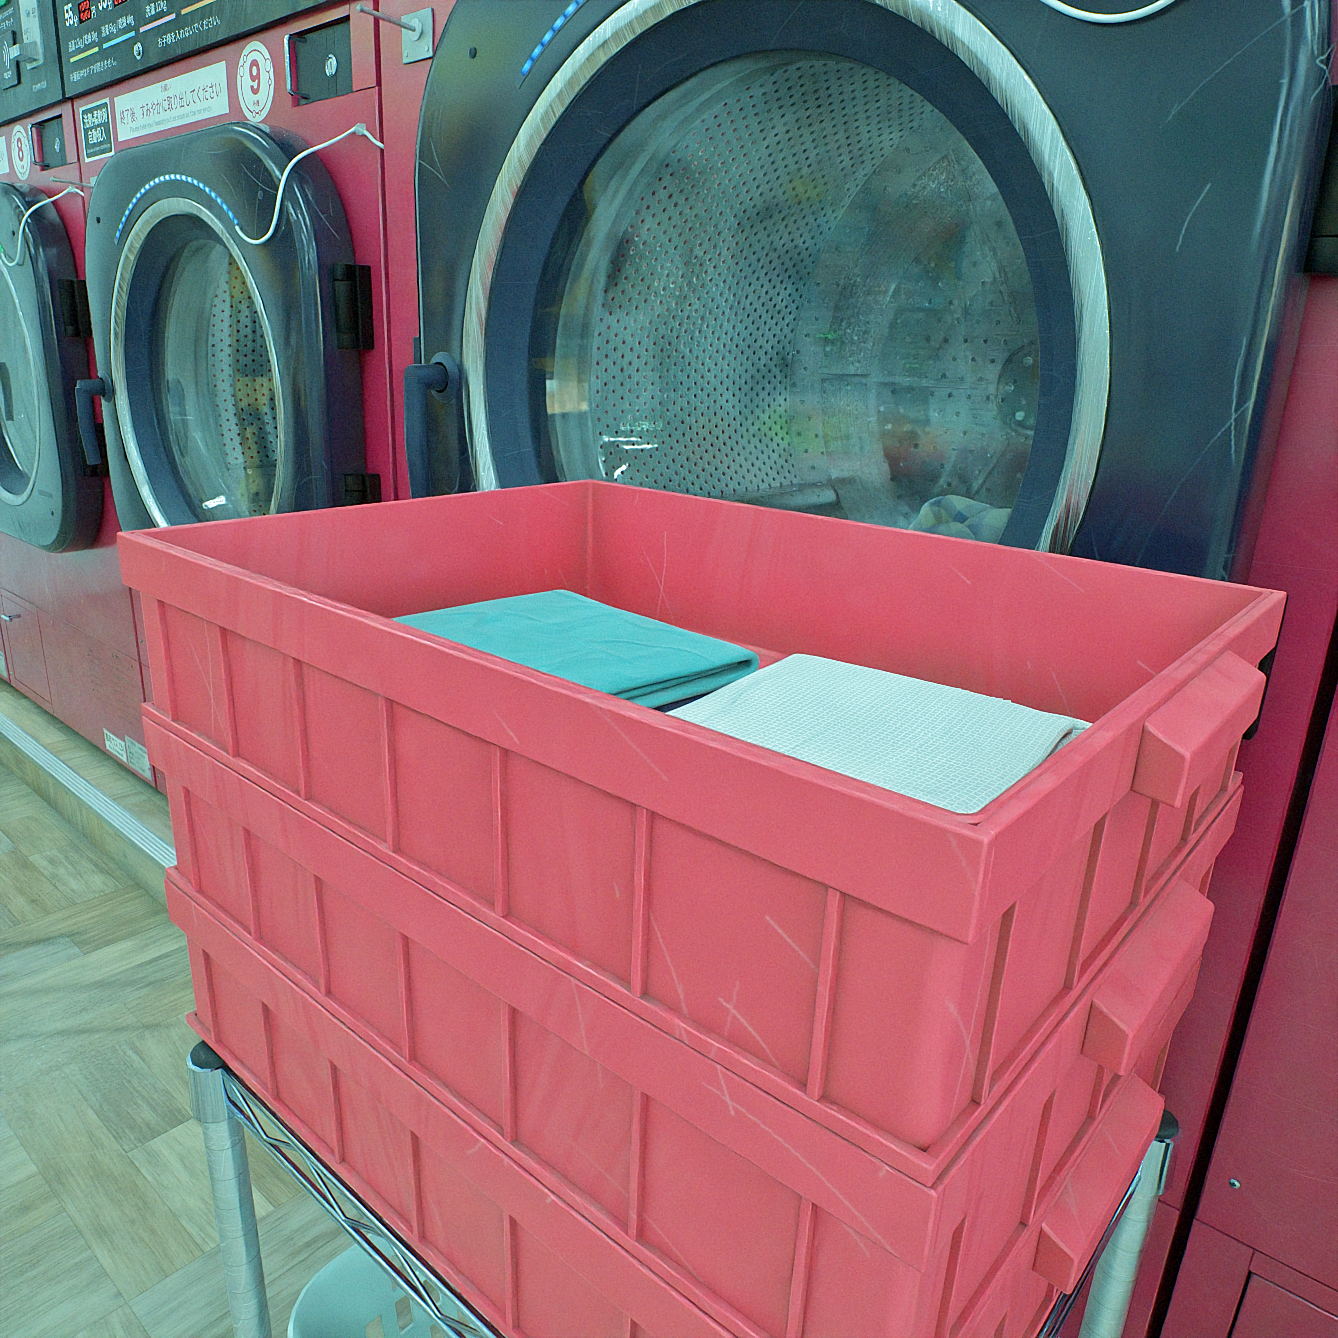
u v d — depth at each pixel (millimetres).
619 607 806
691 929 312
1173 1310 800
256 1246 680
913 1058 266
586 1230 380
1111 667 558
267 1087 579
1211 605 517
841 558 660
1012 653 595
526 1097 397
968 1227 304
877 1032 272
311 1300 694
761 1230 322
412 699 380
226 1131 638
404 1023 444
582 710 317
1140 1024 357
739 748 280
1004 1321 391
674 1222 351
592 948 347
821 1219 303
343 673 411
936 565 616
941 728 436
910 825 246
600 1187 377
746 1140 310
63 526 1909
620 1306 376
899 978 263
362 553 654
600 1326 397
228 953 562
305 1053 532
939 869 243
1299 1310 731
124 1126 1342
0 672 2664
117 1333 1058
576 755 324
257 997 551
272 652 458
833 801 260
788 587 693
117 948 1730
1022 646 590
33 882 1923
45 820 2166
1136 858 388
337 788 445
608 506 790
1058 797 269
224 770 512
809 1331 317
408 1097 454
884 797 253
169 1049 1492
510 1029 391
